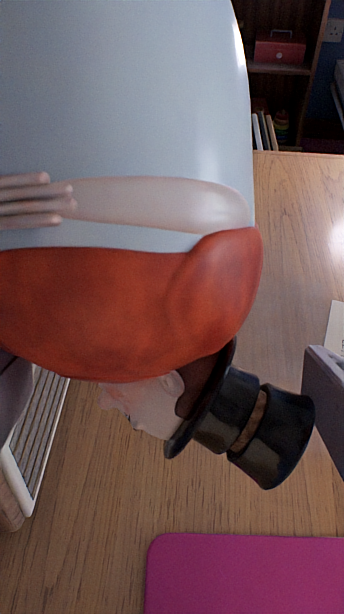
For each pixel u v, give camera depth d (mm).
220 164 105
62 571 310
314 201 599
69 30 90
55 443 371
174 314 103
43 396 323
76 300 97
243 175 113
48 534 325
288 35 2062
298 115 2208
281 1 2078
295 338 447
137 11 92
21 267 96
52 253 94
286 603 297
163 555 315
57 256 94
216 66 103
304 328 455
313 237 550
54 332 102
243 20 2141
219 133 104
